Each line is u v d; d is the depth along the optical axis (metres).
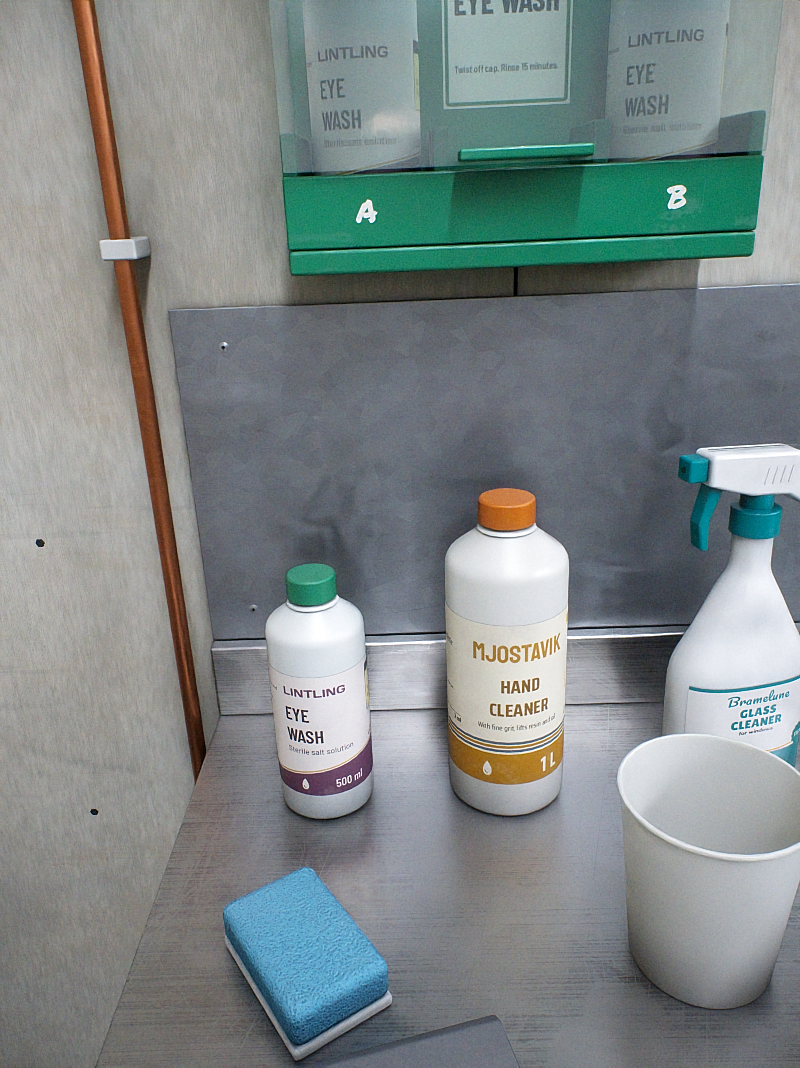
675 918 0.480
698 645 0.626
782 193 0.648
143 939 0.562
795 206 0.651
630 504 0.733
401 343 0.685
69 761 0.839
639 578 0.759
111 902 0.903
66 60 0.619
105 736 0.828
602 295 0.671
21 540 0.754
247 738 0.761
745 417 0.705
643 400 0.701
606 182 0.547
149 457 0.686
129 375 0.701
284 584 0.763
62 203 0.654
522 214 0.554
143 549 0.757
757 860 0.443
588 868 0.603
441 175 0.546
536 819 0.650
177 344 0.686
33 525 0.749
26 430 0.718
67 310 0.682
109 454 0.725
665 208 0.553
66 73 0.622
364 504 0.735
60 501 0.741
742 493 0.586
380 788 0.691
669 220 0.555
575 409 0.704
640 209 0.553
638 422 0.707
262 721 0.784
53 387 0.705
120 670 0.802
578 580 0.760
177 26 0.611
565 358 0.689
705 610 0.630
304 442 0.715
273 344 0.686
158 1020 0.507
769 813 0.526
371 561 0.754
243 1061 0.481
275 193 0.650
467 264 0.566
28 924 0.915
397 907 0.577
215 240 0.662
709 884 0.458
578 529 0.742
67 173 0.646
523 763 0.633
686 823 0.558
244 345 0.686
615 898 0.577
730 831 0.549
